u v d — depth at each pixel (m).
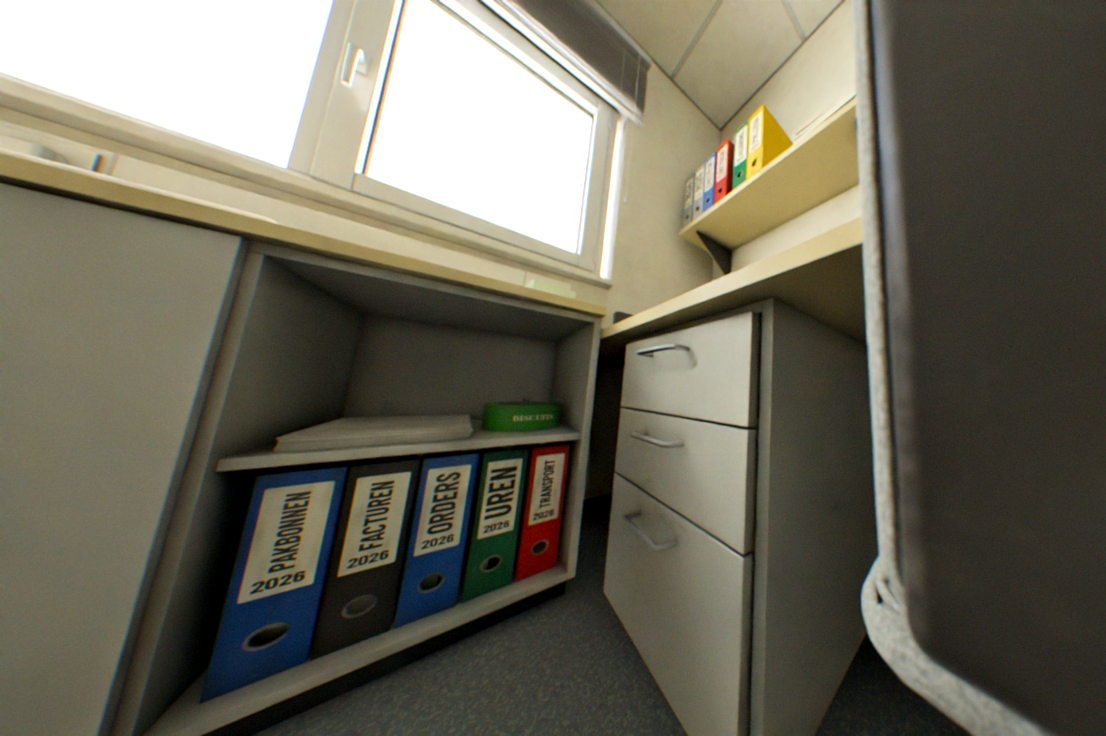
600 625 0.537
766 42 1.234
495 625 0.528
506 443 0.532
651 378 0.500
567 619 0.548
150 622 0.293
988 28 0.068
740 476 0.310
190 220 0.307
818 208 1.070
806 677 0.337
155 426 0.291
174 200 0.299
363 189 0.671
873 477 0.576
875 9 0.091
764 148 0.952
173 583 0.302
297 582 0.375
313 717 0.374
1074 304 0.058
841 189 0.979
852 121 0.736
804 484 0.359
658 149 1.321
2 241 0.249
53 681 0.254
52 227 0.263
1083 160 0.057
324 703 0.391
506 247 0.822
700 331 0.402
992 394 0.067
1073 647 0.057
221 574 0.363
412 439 0.467
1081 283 0.057
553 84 1.028
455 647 0.481
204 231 0.315
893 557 0.106
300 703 0.378
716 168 1.145
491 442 0.516
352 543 0.408
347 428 0.460
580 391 0.669
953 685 0.104
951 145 0.073
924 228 0.077
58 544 0.258
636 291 1.195
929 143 0.077
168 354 0.298
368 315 0.658
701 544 0.345
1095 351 0.055
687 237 1.324
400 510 0.443
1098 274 0.055
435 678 0.429
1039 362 0.061
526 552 0.559
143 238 0.292
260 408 0.384
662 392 0.464
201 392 0.312
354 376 0.638
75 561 0.263
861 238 0.208
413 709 0.388
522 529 0.560
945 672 0.106
